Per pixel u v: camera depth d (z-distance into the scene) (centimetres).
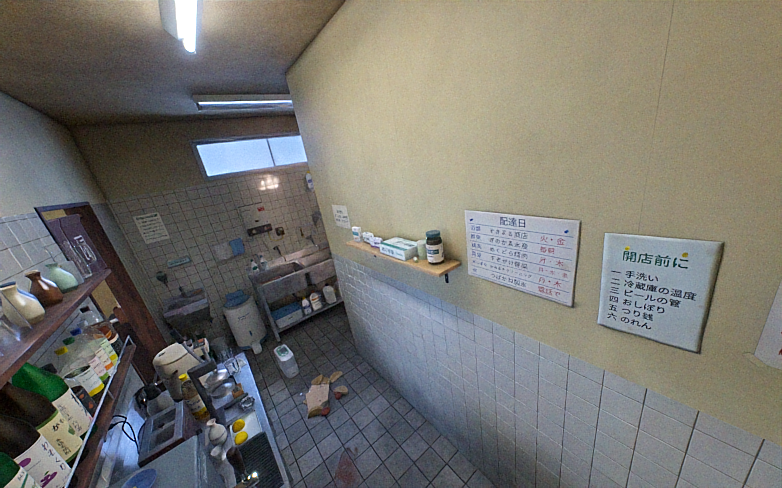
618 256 72.3
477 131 93.0
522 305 102.0
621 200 68.0
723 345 62.0
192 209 300.3
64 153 206.5
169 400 133.4
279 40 149.5
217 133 302.5
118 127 254.8
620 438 88.8
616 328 78.2
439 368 165.2
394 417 211.2
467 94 91.4
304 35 148.7
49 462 73.7
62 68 140.0
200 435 130.3
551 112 73.8
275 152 349.3
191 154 291.5
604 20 59.9
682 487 78.8
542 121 76.2
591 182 71.8
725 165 53.3
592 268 78.5
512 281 101.8
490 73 83.2
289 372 266.9
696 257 60.6
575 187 75.1
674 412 74.2
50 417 80.0
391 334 204.4
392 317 193.4
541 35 69.8
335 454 191.6
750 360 59.3
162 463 70.5
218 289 329.2
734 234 55.3
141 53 138.6
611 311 78.2
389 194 146.4
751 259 54.6
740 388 62.1
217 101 225.0
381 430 202.8
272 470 108.5
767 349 56.9
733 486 69.2
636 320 74.0
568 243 81.4
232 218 325.6
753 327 57.4
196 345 157.5
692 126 55.0
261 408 139.7
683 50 52.7
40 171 160.1
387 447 190.3
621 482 93.8
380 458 184.3
